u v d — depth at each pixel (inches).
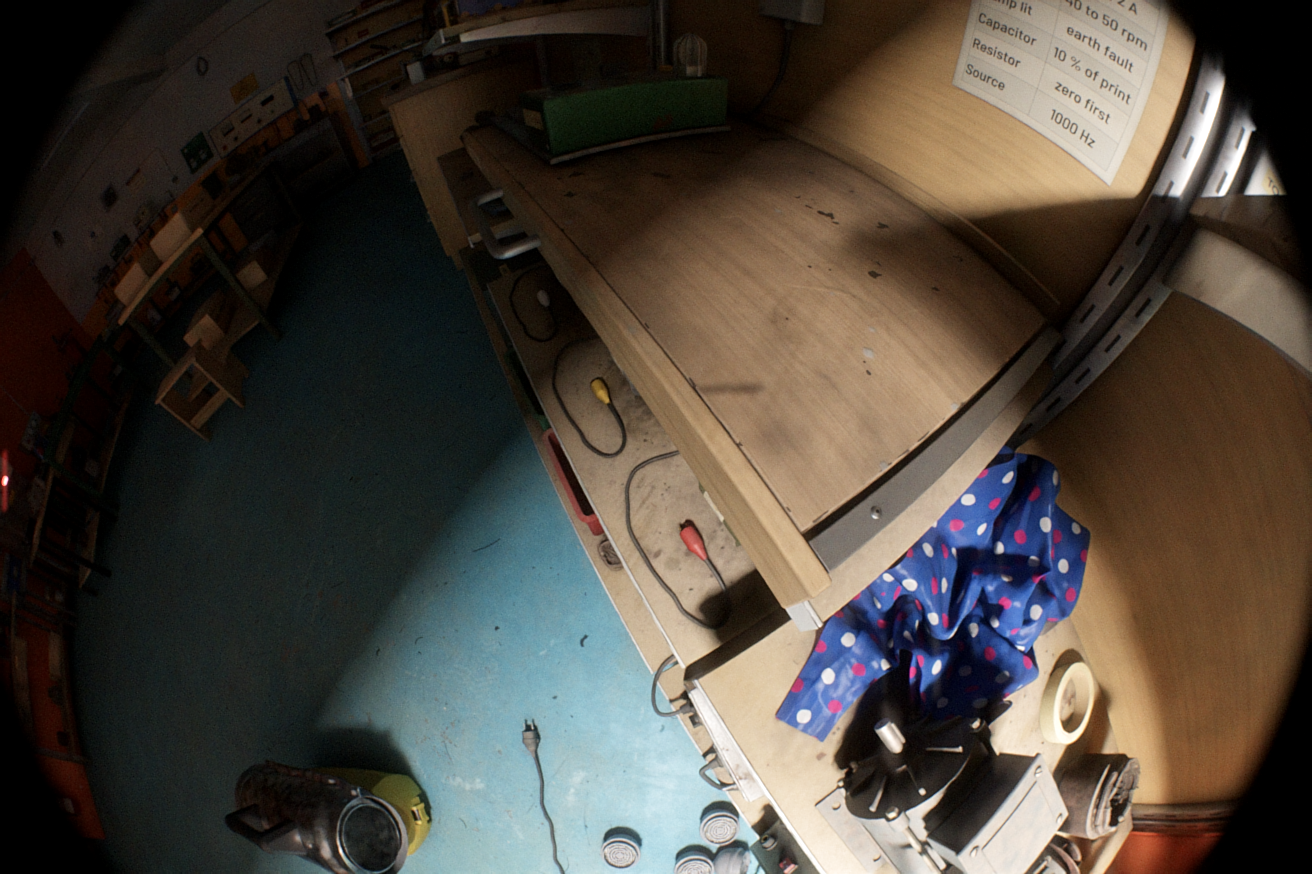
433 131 39.44
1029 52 3.65
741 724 11.09
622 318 8.05
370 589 35.52
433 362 50.72
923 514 7.52
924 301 8.39
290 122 77.98
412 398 47.79
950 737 7.06
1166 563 5.64
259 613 32.91
